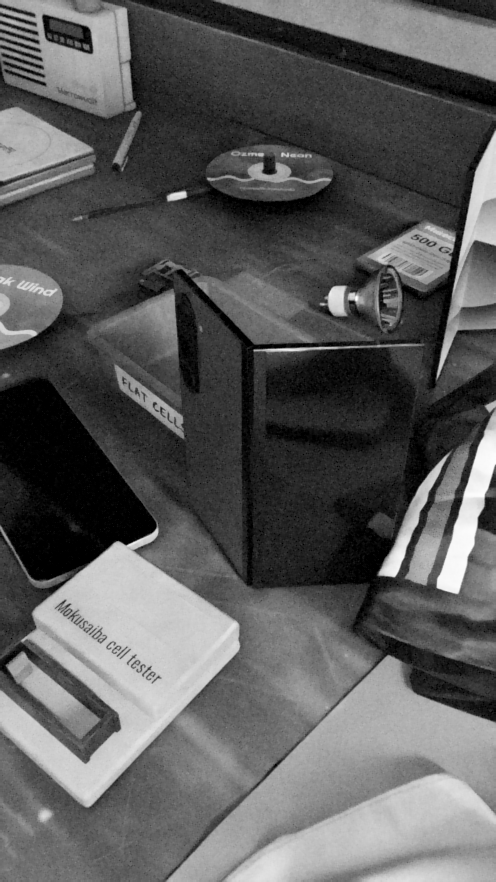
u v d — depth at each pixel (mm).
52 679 404
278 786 376
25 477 508
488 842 345
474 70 697
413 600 412
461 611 405
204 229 748
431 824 356
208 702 408
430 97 739
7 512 487
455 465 449
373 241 732
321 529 427
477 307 615
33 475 510
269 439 384
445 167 762
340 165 842
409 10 712
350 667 422
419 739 392
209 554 475
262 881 340
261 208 777
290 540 432
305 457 393
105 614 414
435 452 503
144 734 383
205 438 437
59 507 490
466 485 435
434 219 760
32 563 459
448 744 390
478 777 379
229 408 393
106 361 560
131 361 533
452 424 508
